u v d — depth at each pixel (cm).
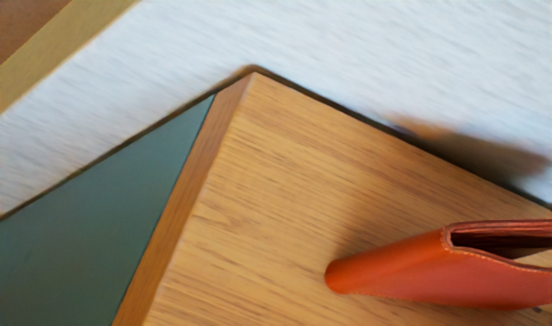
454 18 52.1
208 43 58.9
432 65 56.1
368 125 60.6
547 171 63.5
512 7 50.4
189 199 54.1
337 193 57.6
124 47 61.1
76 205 71.2
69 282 62.1
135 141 68.9
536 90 56.1
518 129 60.0
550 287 54.0
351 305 55.2
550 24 50.9
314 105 59.2
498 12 51.0
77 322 56.7
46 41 75.0
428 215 60.1
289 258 54.4
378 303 56.1
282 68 59.5
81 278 60.7
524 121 59.1
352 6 53.0
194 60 60.8
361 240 57.1
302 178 56.8
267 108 57.5
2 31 155.3
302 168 57.1
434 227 60.0
